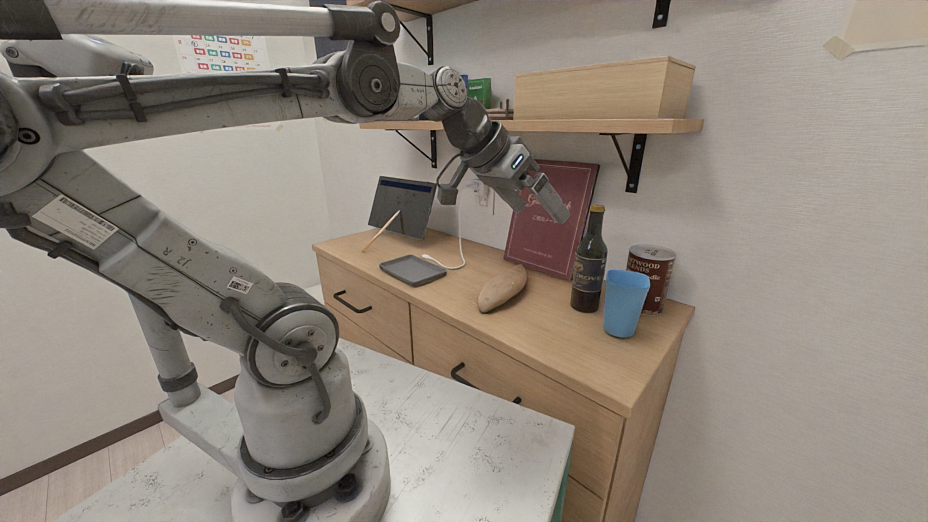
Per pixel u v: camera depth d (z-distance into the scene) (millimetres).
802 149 524
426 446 418
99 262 202
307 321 266
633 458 608
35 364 1118
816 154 515
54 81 161
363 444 326
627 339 570
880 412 540
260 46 1346
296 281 1680
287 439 273
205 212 1348
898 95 451
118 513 348
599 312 651
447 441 425
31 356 1107
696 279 668
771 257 582
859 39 460
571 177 762
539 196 373
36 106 157
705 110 592
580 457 521
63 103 161
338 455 297
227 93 205
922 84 436
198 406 364
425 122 795
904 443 531
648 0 606
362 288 877
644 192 692
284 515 294
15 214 177
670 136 636
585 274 621
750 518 715
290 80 223
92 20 144
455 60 930
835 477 600
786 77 516
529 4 752
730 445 705
